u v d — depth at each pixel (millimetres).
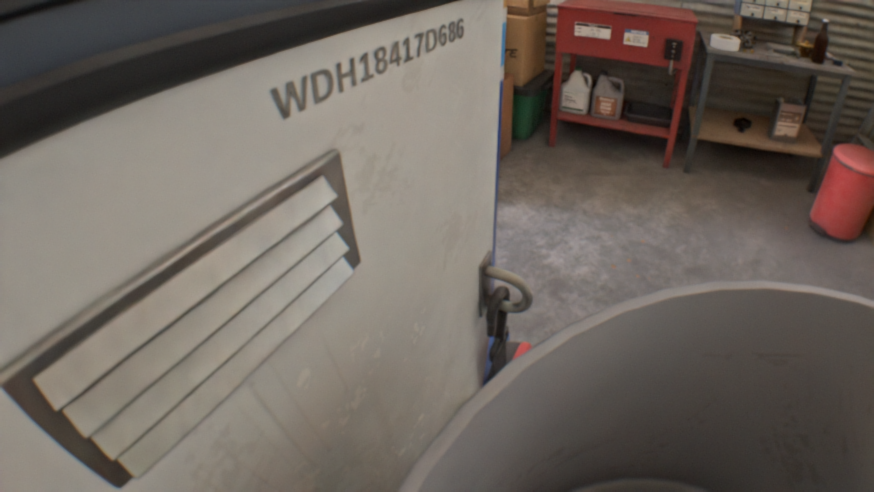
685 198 1961
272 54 113
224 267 98
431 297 258
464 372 347
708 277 1423
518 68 2395
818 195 1665
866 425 137
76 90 53
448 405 317
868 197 1420
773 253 1517
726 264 1484
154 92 77
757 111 2449
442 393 299
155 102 83
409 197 216
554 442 192
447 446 109
